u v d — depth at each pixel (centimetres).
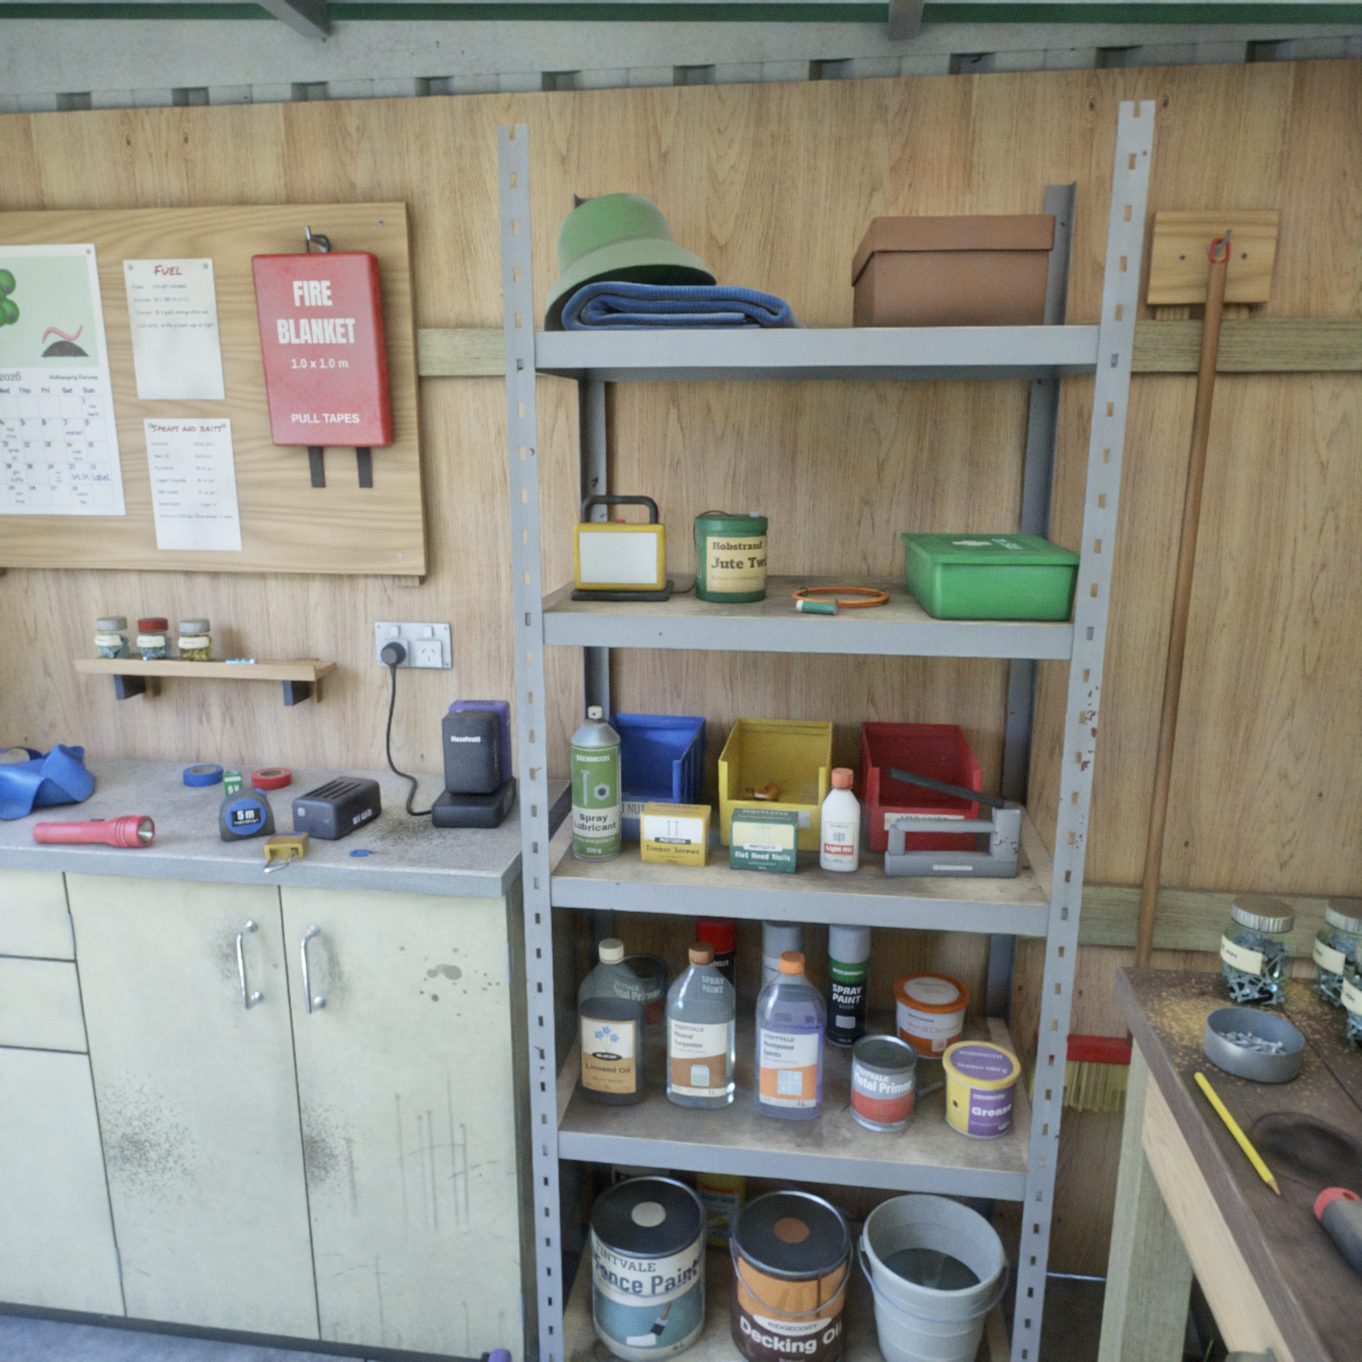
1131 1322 122.2
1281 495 156.7
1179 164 148.8
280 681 185.1
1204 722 165.5
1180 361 152.6
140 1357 175.2
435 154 161.9
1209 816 168.7
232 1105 158.2
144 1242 166.4
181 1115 159.9
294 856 145.1
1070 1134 184.3
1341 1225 78.9
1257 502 157.3
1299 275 149.9
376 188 164.2
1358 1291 76.0
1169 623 162.9
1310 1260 78.8
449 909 145.9
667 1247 159.9
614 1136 148.7
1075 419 158.1
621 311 134.6
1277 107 145.6
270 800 169.6
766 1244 160.5
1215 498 158.0
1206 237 147.1
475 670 179.8
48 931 155.7
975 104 150.5
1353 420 153.1
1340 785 164.9
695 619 130.1
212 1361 174.4
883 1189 191.7
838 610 134.5
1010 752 168.5
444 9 162.8
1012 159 151.4
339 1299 163.8
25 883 154.3
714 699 175.3
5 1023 160.5
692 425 165.8
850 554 167.0
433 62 159.8
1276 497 156.8
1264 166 147.4
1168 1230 118.9
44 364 173.9
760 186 156.7
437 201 163.4
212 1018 155.2
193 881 150.4
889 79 151.2
